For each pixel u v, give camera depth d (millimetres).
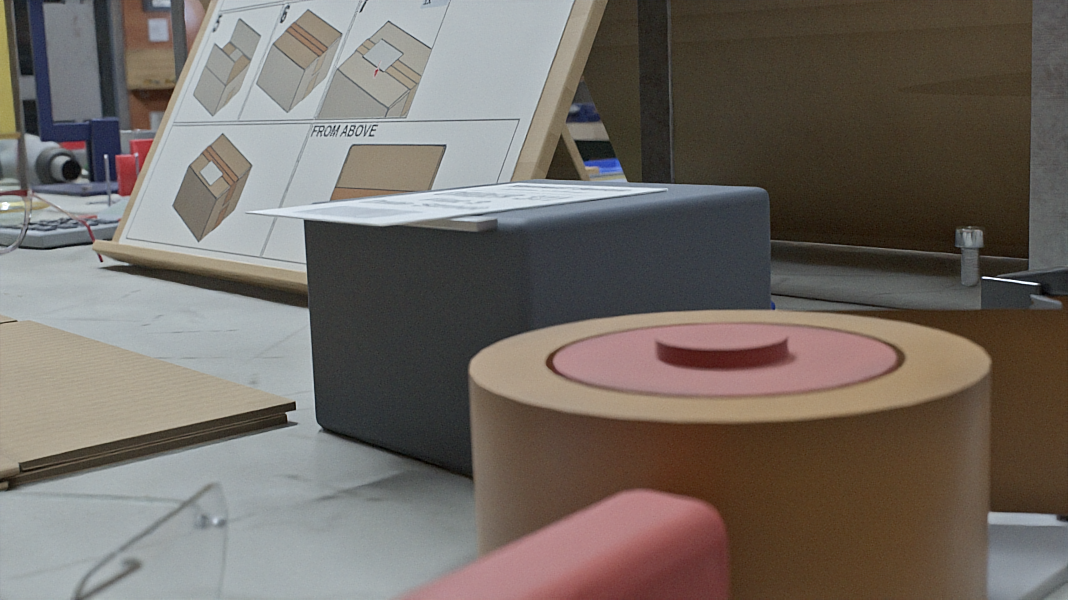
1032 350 310
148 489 390
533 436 239
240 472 404
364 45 789
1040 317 308
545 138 627
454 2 733
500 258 360
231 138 872
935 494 231
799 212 865
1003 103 703
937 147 752
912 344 274
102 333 665
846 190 823
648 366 264
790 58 789
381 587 304
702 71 848
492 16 699
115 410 461
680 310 396
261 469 406
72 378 519
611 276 376
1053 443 312
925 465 229
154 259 860
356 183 735
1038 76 573
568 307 365
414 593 173
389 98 744
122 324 690
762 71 811
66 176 1974
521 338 300
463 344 379
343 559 324
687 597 194
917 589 231
